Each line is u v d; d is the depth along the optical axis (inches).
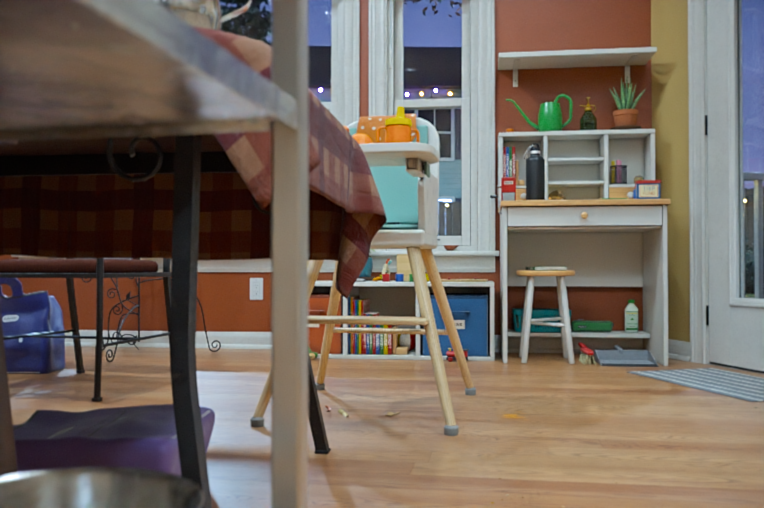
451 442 74.05
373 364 132.41
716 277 130.78
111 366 130.01
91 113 21.41
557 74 151.10
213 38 38.00
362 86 156.31
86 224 78.07
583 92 150.37
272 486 22.50
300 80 22.57
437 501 55.54
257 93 19.10
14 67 16.43
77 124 23.07
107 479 22.72
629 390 104.73
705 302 132.89
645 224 130.88
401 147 74.49
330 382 112.07
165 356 144.27
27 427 58.52
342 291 71.40
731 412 89.03
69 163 72.32
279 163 22.56
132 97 19.37
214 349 156.24
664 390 104.71
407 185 97.45
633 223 131.15
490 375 119.08
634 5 149.31
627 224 131.29
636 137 146.23
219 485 59.62
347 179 64.85
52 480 22.49
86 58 15.72
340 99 157.90
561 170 149.25
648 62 148.80
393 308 153.36
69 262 99.81
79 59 15.80
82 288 163.84
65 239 78.39
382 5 155.43
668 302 143.35
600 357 138.12
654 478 61.50
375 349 140.47
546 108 144.87
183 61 15.02
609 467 64.85
